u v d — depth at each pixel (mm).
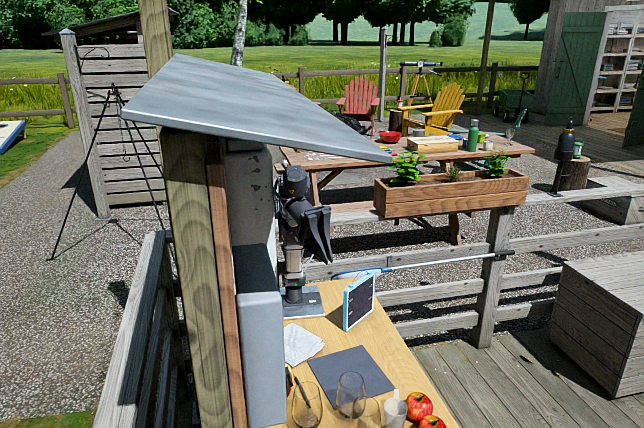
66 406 2337
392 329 1533
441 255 2435
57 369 2589
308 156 3986
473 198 2260
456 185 2208
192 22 38801
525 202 2397
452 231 4058
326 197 5177
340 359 1389
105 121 4490
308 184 1173
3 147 7015
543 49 9660
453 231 4041
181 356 2252
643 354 2241
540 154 6874
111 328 2940
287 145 511
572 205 4925
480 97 9670
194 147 526
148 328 1399
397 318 3031
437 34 40523
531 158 6668
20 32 39878
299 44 45114
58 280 3499
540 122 9141
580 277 2472
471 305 3169
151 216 4674
